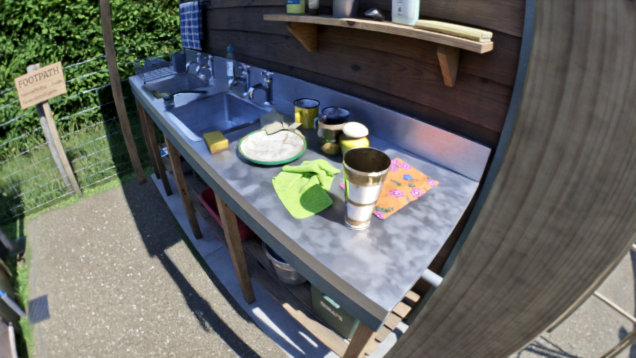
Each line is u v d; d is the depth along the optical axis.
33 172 1.777
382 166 0.518
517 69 0.499
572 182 0.056
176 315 1.092
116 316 0.998
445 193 0.629
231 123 1.342
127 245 1.467
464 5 0.561
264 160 0.742
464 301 0.100
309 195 0.628
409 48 0.728
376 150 0.524
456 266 0.102
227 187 0.700
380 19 0.669
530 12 0.422
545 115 0.061
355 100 0.919
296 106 0.924
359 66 0.890
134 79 1.662
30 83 1.262
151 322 1.023
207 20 1.599
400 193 0.632
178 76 1.644
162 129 1.176
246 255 1.175
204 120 1.274
